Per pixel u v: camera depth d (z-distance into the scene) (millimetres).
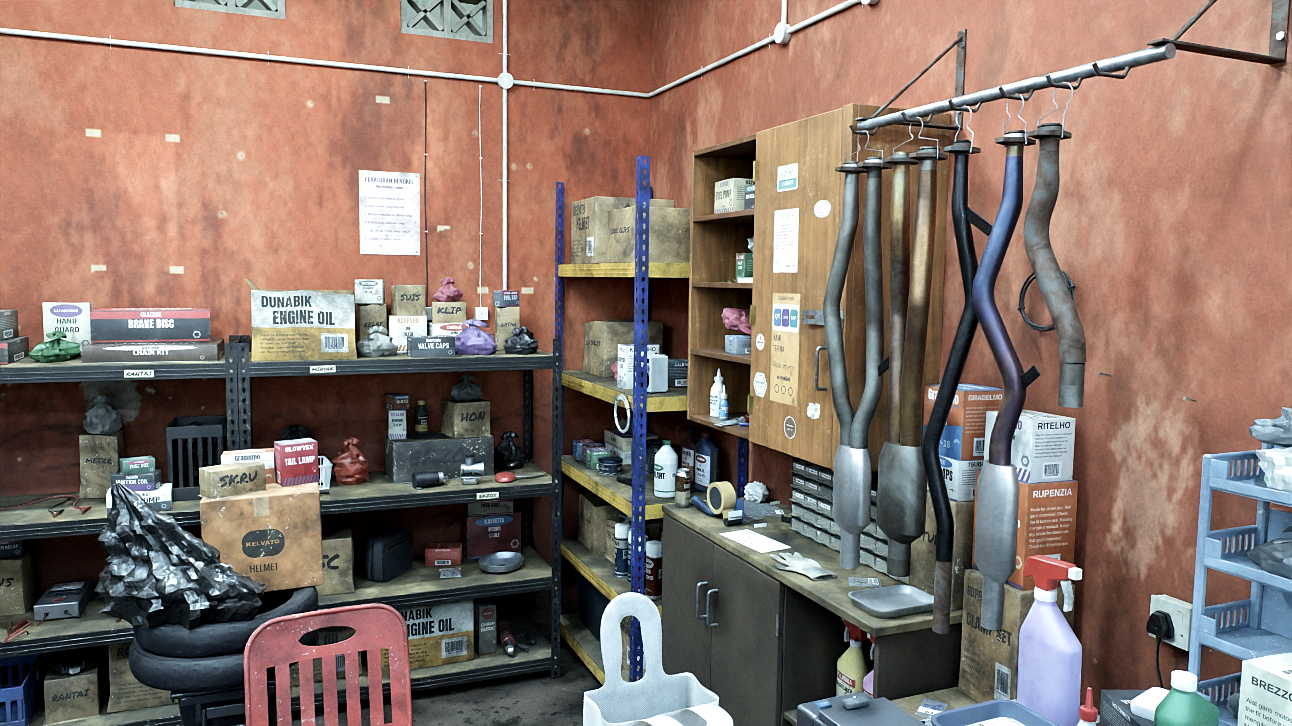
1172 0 1826
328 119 3726
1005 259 2251
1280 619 1600
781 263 2620
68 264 3414
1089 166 2017
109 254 3463
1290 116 1622
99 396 3390
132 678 3295
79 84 3378
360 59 3754
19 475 3411
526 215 4085
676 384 3580
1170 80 1833
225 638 2421
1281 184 1639
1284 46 1624
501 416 4121
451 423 3809
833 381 2272
